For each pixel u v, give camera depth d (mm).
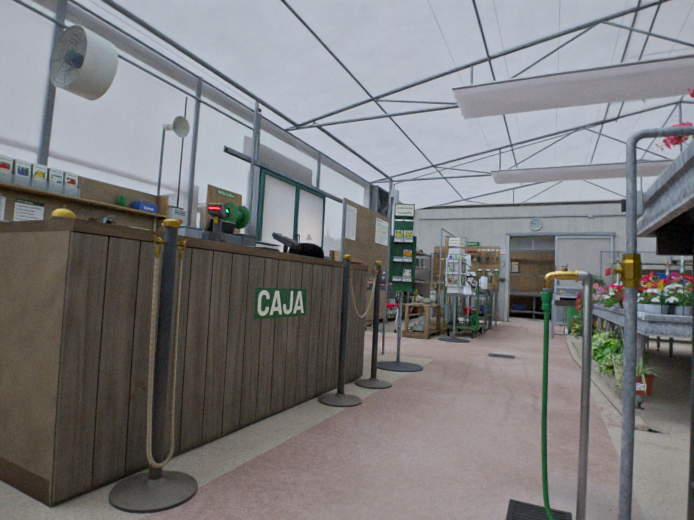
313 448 1848
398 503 1401
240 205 4950
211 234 2010
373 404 2599
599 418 2478
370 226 4181
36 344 1325
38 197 3083
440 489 1514
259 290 2131
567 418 2459
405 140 7142
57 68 3110
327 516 1299
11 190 2916
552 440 2074
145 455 1528
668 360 4995
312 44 4381
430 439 2029
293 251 3001
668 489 1554
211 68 4505
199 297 1765
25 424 1323
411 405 2615
